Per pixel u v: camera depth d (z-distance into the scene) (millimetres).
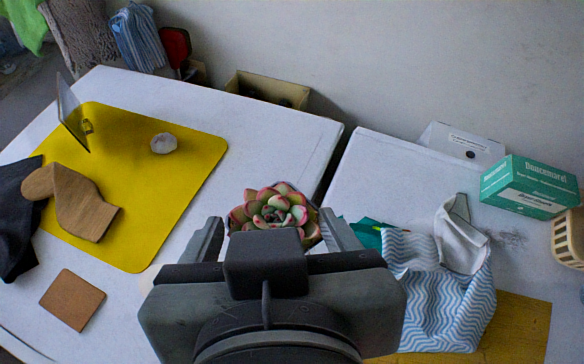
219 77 836
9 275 408
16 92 824
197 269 145
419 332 424
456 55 533
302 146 608
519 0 384
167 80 698
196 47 749
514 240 526
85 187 501
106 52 718
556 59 444
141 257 459
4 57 830
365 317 114
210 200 530
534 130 611
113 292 426
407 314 432
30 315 386
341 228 209
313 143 614
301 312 100
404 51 571
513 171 485
